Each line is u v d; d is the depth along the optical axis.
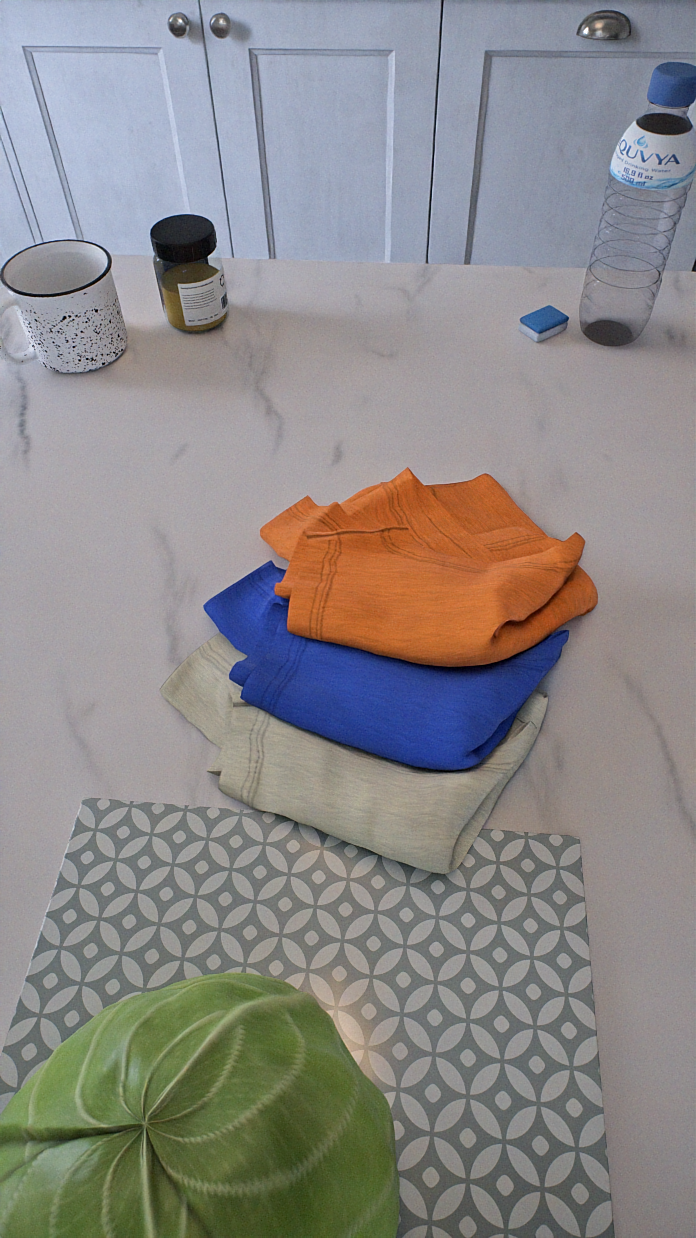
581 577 0.531
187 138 1.712
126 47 1.593
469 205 1.767
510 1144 0.350
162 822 0.445
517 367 0.707
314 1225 0.246
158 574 0.566
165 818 0.446
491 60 1.559
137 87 1.653
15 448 0.653
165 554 0.578
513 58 1.553
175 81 1.630
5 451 0.651
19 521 0.601
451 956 0.399
